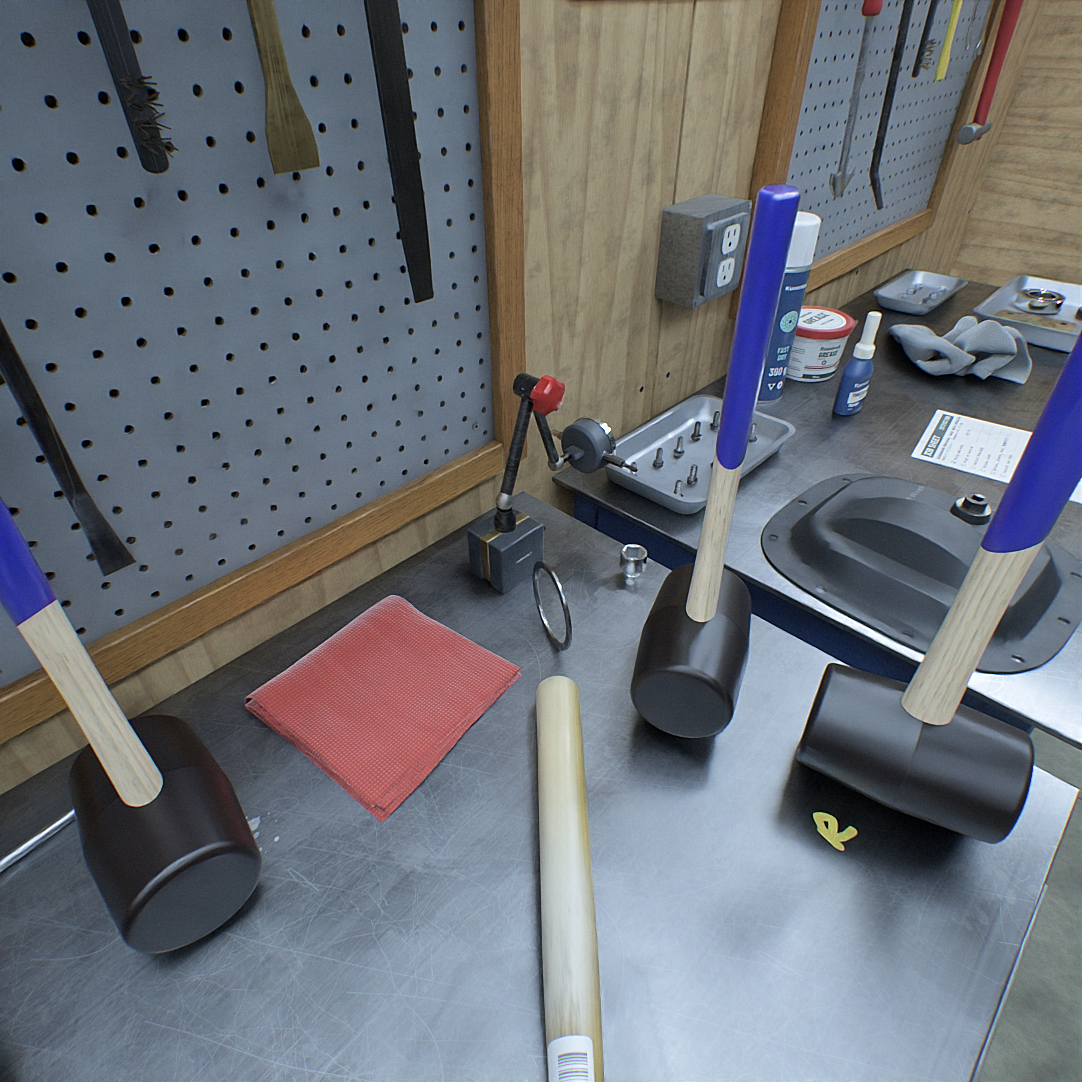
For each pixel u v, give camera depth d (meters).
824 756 0.480
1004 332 1.021
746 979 0.418
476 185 0.573
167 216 0.420
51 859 0.479
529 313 0.713
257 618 0.622
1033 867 0.471
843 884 0.462
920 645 0.626
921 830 0.491
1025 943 0.445
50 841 0.489
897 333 1.129
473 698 0.574
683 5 0.692
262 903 0.454
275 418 0.528
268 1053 0.391
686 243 0.800
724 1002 0.408
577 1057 0.346
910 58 1.047
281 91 0.392
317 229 0.491
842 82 0.932
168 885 0.388
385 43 0.423
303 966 0.425
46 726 0.522
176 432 0.478
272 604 0.628
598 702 0.580
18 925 0.446
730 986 0.415
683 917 0.445
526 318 0.713
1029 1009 1.193
